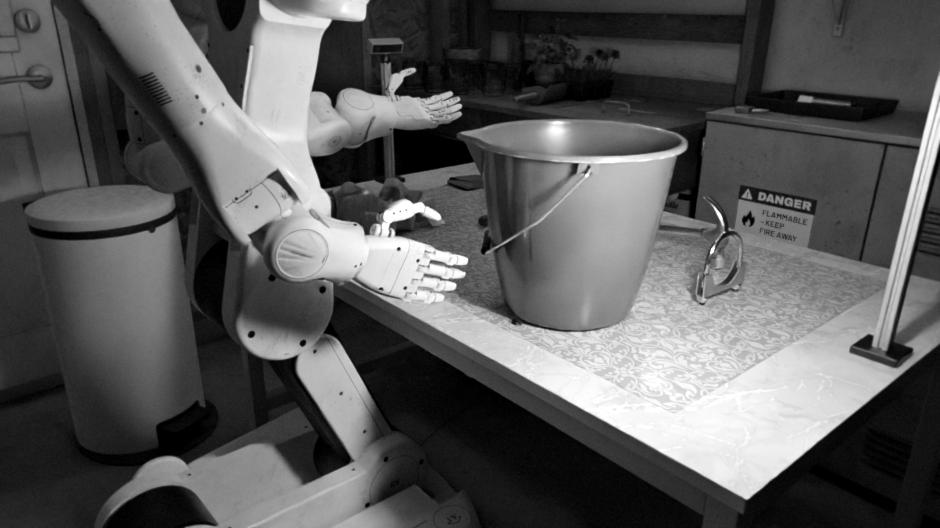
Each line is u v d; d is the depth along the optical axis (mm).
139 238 1768
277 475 1275
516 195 957
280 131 968
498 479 1863
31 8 1962
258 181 716
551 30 2693
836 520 1733
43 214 1715
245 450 1240
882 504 1790
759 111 1807
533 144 1161
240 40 909
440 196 1749
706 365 948
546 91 2208
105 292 1761
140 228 1764
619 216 940
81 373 1842
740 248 1153
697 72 2312
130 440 1916
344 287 1267
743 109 1824
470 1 2888
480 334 1031
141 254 1782
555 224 945
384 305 1153
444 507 1202
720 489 718
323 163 2802
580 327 1026
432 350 1091
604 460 1944
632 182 922
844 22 1953
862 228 1638
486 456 1956
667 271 1276
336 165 2844
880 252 1621
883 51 1899
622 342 1009
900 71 1880
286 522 1106
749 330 1050
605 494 1811
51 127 2070
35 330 2192
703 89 2282
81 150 2145
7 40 1941
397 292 895
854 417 853
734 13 2176
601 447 851
